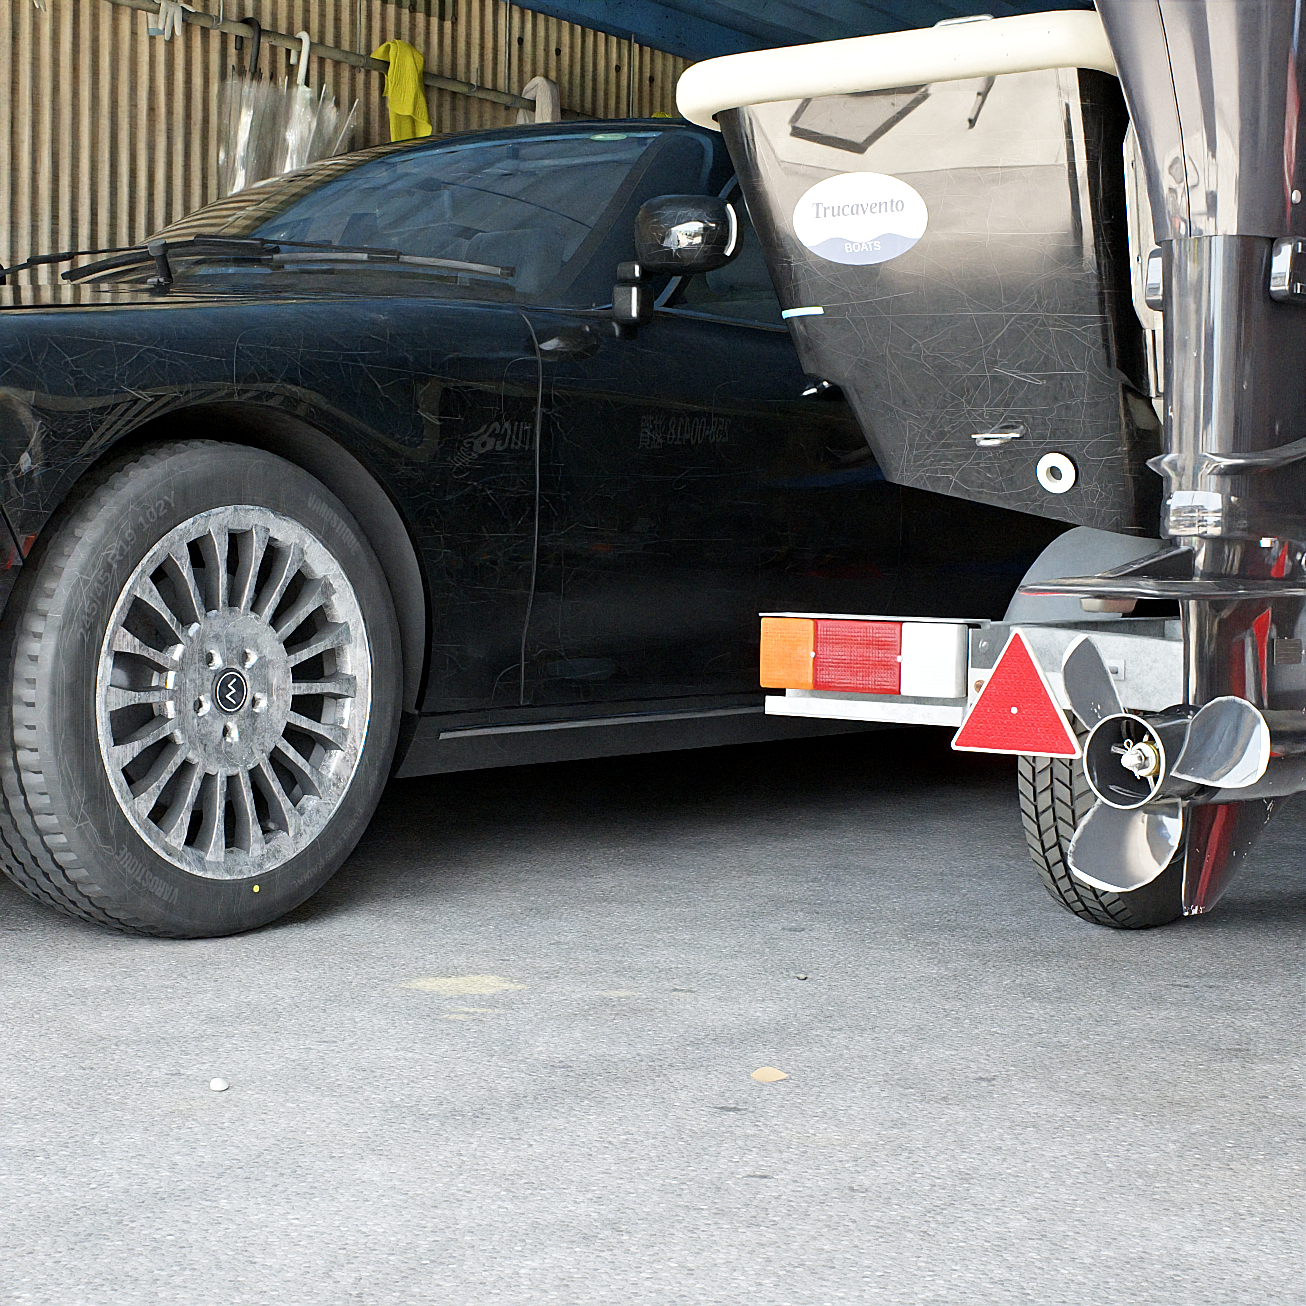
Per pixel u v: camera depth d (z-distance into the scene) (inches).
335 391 131.07
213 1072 95.00
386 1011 108.10
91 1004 108.44
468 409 140.45
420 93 263.88
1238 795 76.78
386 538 137.52
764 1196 78.22
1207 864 77.44
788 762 240.71
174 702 123.18
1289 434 76.74
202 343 124.32
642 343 156.71
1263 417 75.77
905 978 119.03
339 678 132.88
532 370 145.60
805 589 170.93
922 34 94.24
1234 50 72.90
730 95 100.02
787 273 102.98
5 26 226.28
